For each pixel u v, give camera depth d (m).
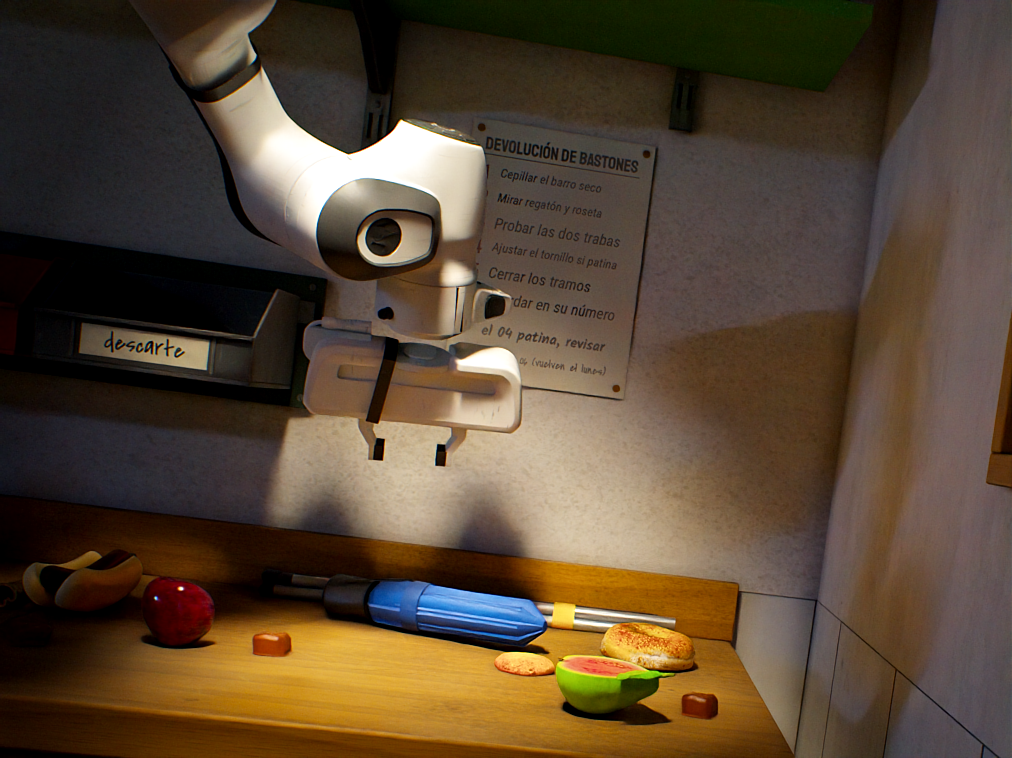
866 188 1.447
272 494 1.396
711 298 1.436
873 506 1.251
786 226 1.440
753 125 1.426
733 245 1.434
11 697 0.847
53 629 1.053
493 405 1.161
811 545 1.474
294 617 1.245
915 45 1.331
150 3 0.814
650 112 1.411
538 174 1.399
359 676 1.034
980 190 1.014
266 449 1.392
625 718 1.014
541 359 1.416
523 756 0.891
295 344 1.365
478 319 1.134
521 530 1.432
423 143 1.016
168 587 1.033
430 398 1.144
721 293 1.437
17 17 1.325
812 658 1.464
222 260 1.370
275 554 1.383
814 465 1.467
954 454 0.992
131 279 1.337
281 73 1.361
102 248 1.343
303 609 1.293
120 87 1.343
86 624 1.089
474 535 1.427
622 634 1.241
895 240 1.307
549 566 1.420
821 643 1.422
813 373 1.458
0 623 1.056
